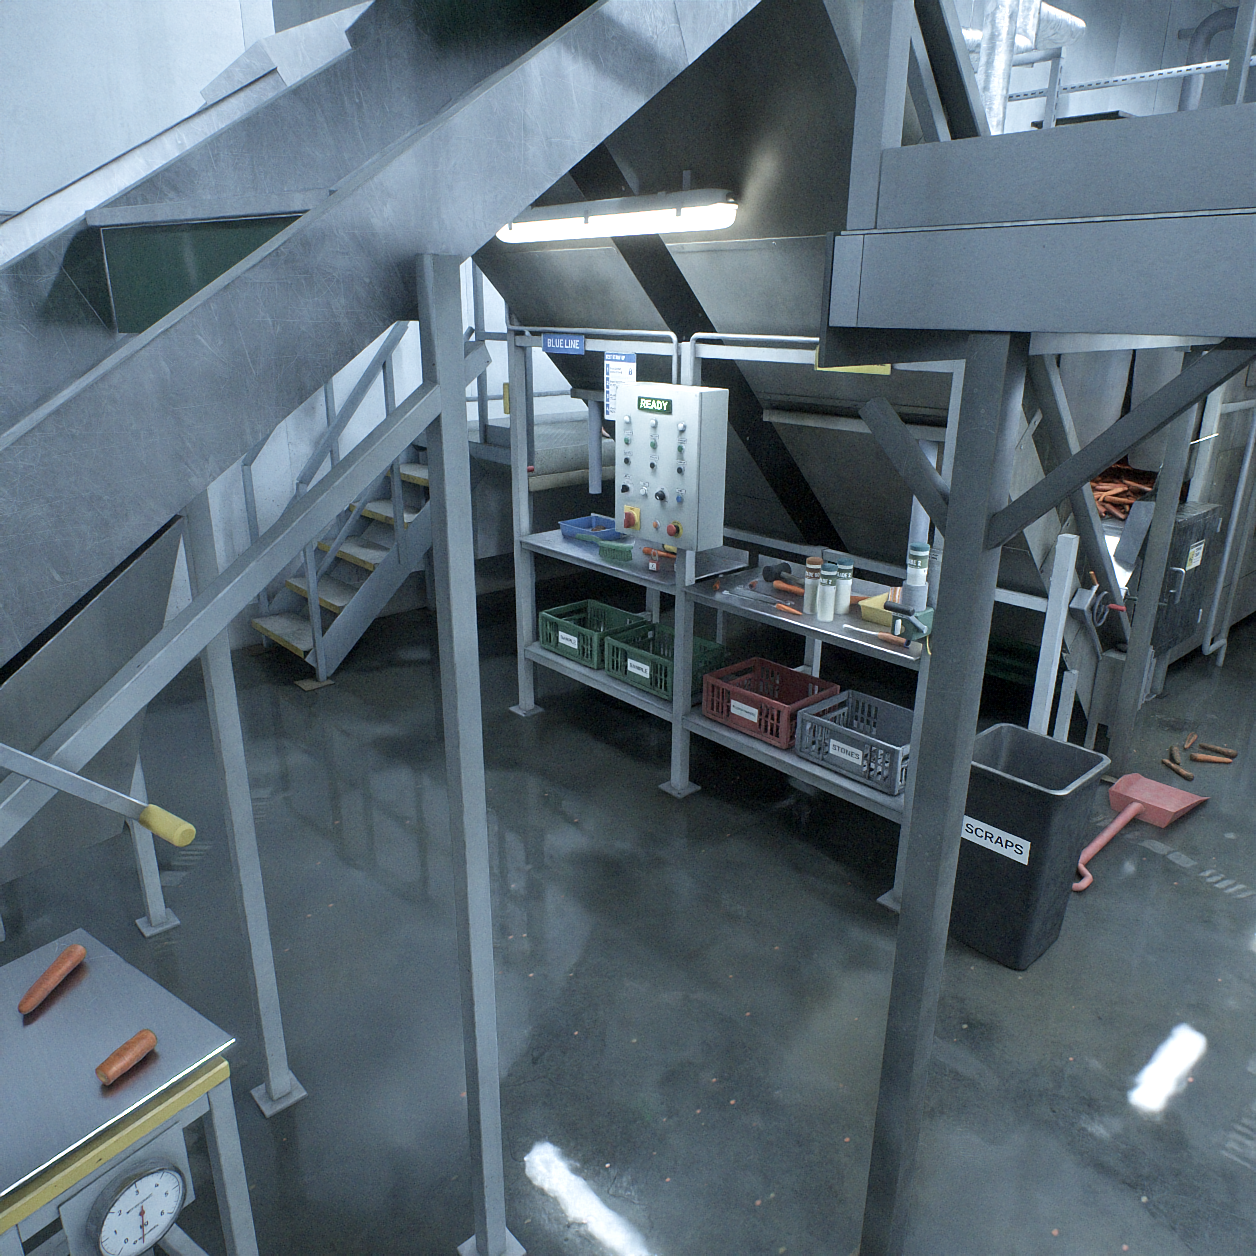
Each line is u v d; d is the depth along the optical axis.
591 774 3.834
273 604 5.162
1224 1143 2.164
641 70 1.632
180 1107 1.370
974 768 2.629
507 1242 1.911
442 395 1.324
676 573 3.438
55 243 1.486
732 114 2.268
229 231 1.346
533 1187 2.043
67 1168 1.247
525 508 4.102
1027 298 1.184
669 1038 2.460
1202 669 4.998
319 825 3.446
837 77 2.016
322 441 4.437
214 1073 1.407
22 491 0.965
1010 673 4.318
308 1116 2.216
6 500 0.955
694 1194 2.030
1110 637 3.940
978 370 1.261
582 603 4.379
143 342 1.011
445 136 1.316
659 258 3.181
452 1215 1.979
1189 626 4.343
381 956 2.760
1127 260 1.092
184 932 2.858
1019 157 1.155
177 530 1.112
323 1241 1.922
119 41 4.144
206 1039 1.413
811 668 4.104
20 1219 1.203
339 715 4.362
